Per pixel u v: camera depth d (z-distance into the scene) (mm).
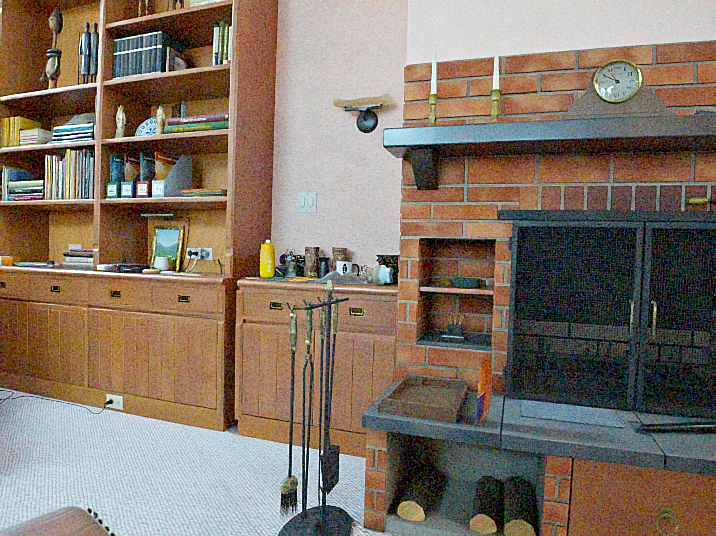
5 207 2965
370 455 1503
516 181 1694
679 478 1222
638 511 1256
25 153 2890
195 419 2358
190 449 2090
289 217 2658
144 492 1696
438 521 1500
